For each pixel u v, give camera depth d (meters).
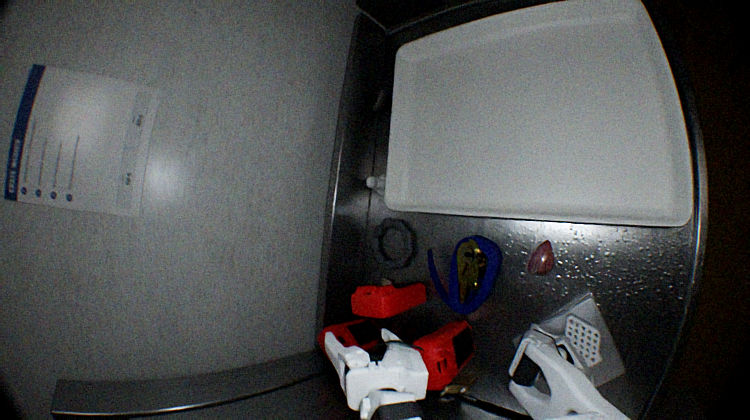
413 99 0.507
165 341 0.314
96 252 0.241
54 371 0.137
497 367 0.325
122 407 0.164
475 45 0.413
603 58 0.248
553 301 0.289
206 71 0.358
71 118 0.197
